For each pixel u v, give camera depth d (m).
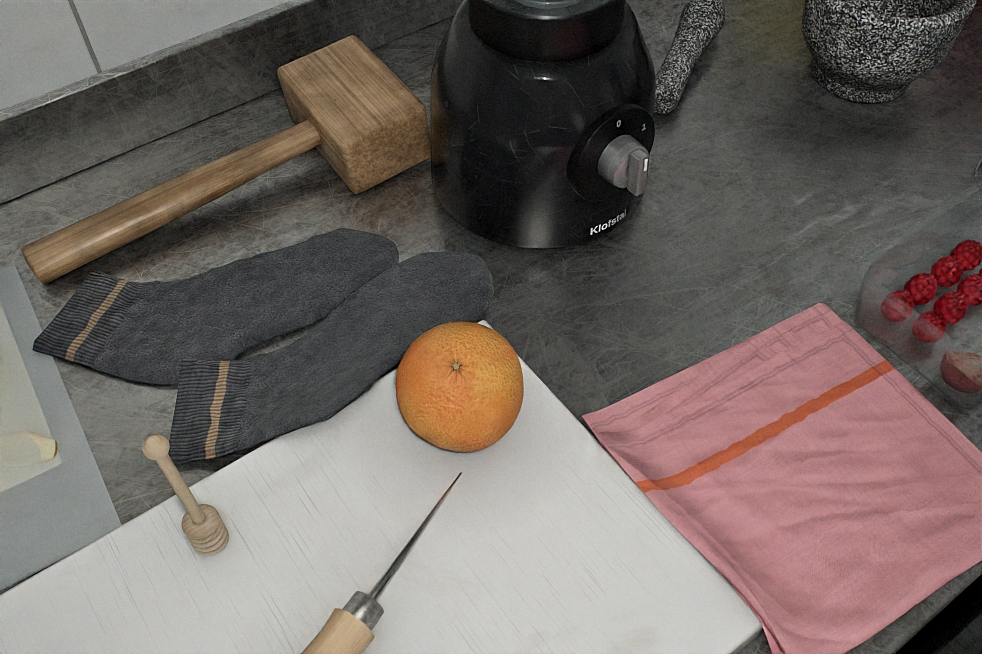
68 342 0.623
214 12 0.759
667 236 0.694
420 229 0.700
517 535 0.522
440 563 0.512
